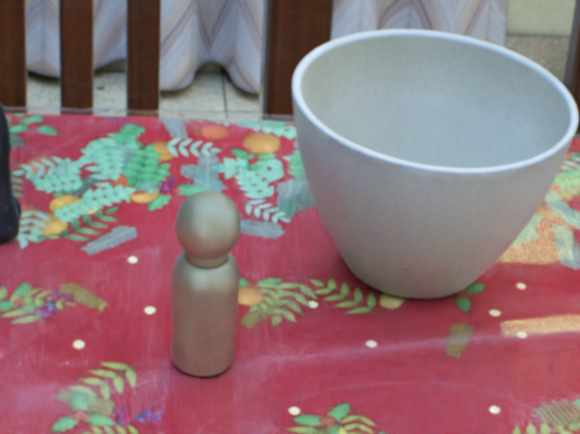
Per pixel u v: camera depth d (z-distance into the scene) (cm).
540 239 58.7
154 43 82.0
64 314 52.2
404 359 52.1
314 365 51.4
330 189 50.9
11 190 54.1
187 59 211.3
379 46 55.4
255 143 61.9
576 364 52.9
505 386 51.6
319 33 84.1
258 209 58.3
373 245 51.8
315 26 83.8
